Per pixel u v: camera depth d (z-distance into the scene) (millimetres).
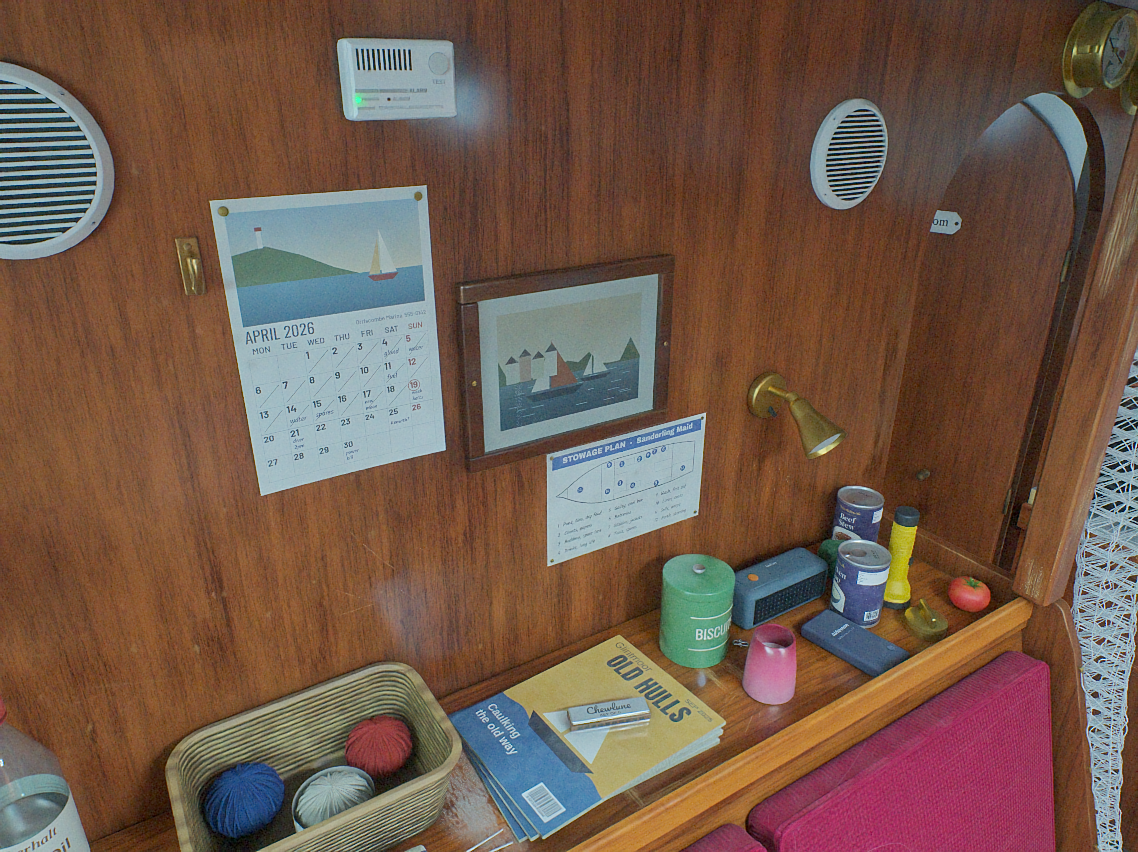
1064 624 1171
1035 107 1607
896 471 2024
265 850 741
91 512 752
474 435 933
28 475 713
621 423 1051
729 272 1087
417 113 762
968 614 1224
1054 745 1225
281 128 728
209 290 742
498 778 918
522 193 880
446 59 756
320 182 762
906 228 1259
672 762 953
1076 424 1064
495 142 843
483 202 859
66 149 643
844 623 1172
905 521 1187
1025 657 1183
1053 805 1212
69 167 649
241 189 727
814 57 1039
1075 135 1572
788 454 1292
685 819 877
